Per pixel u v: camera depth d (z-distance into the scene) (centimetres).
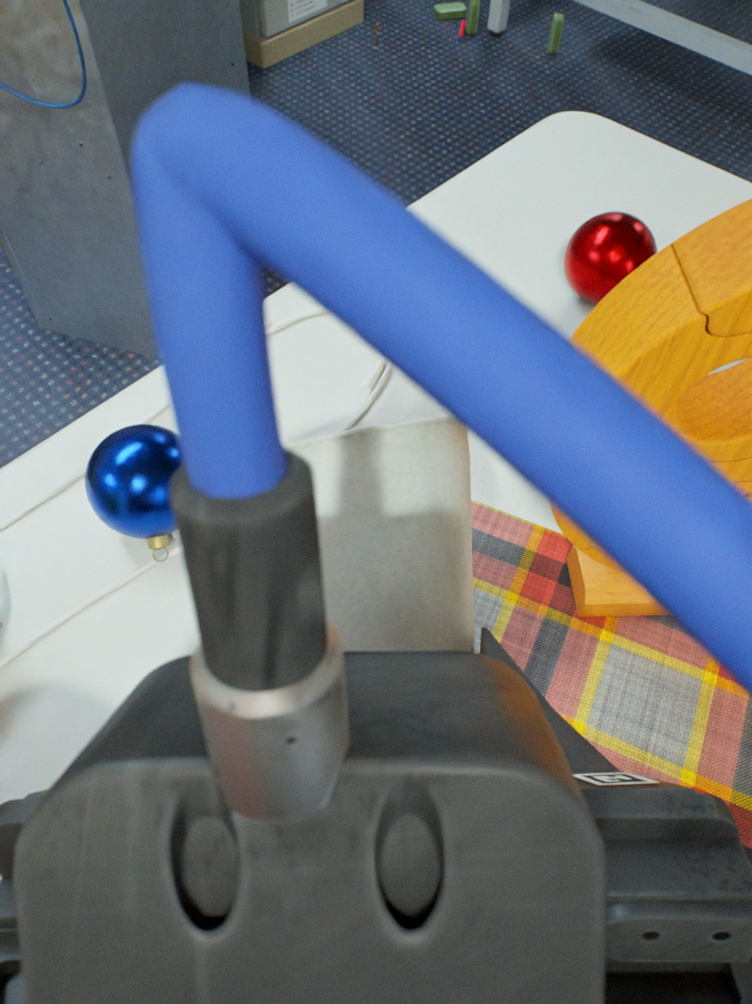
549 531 41.5
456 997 6.1
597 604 37.4
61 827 5.9
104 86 106.1
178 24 119.4
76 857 5.9
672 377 24.2
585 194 59.7
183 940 6.0
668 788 13.9
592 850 5.8
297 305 51.8
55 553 40.3
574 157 62.7
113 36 105.2
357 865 5.9
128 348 151.3
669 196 59.8
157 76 117.6
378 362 48.0
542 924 5.9
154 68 116.3
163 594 39.0
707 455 27.7
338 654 5.4
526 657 37.3
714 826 13.6
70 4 97.9
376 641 18.9
